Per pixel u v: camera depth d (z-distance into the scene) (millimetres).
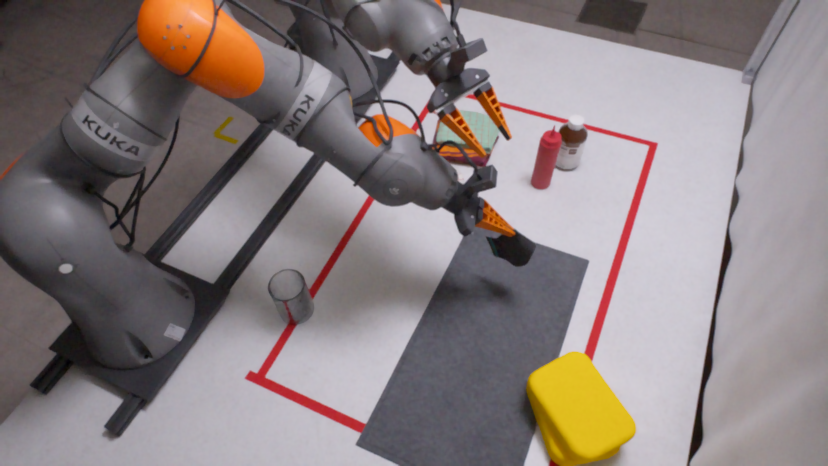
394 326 1243
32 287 2411
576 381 1057
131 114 837
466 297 1275
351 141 900
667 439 1078
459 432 1096
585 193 1449
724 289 1246
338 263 1348
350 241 1385
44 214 863
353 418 1124
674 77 1707
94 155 849
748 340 1000
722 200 1419
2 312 2343
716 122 1585
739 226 1307
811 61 1221
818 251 850
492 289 1285
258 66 821
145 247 2516
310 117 885
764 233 1112
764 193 1204
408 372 1173
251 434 1113
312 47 1538
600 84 1700
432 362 1185
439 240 1377
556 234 1375
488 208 1103
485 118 1564
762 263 1062
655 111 1621
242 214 1449
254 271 1343
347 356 1204
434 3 911
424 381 1161
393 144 943
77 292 940
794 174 1076
